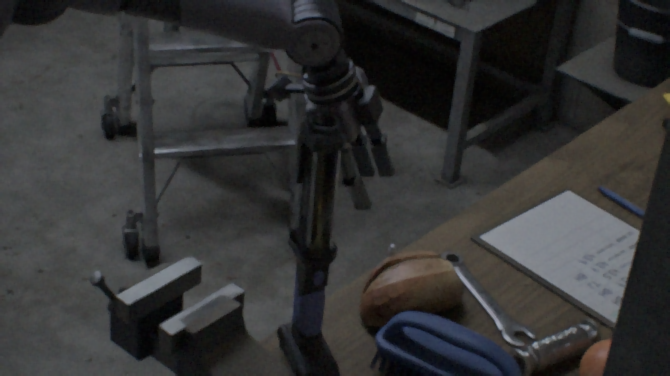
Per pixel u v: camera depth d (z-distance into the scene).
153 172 3.095
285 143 3.175
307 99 1.440
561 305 1.706
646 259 0.613
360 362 1.573
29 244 3.212
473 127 3.908
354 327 1.630
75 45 4.151
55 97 3.852
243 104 3.911
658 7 3.459
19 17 1.284
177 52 3.052
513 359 1.481
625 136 2.113
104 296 3.060
